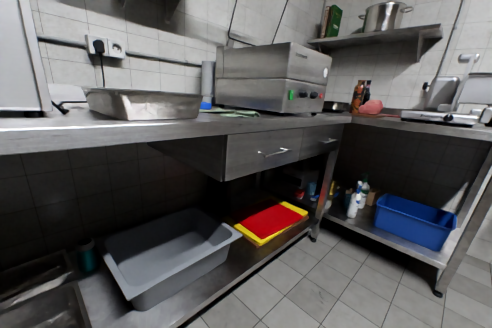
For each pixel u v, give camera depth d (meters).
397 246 1.303
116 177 1.139
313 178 2.061
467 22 1.374
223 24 1.311
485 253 1.514
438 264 1.180
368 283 1.260
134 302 0.771
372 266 1.395
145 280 0.924
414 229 1.308
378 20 1.484
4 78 0.385
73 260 1.002
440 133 1.054
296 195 1.806
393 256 1.503
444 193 1.608
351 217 1.554
